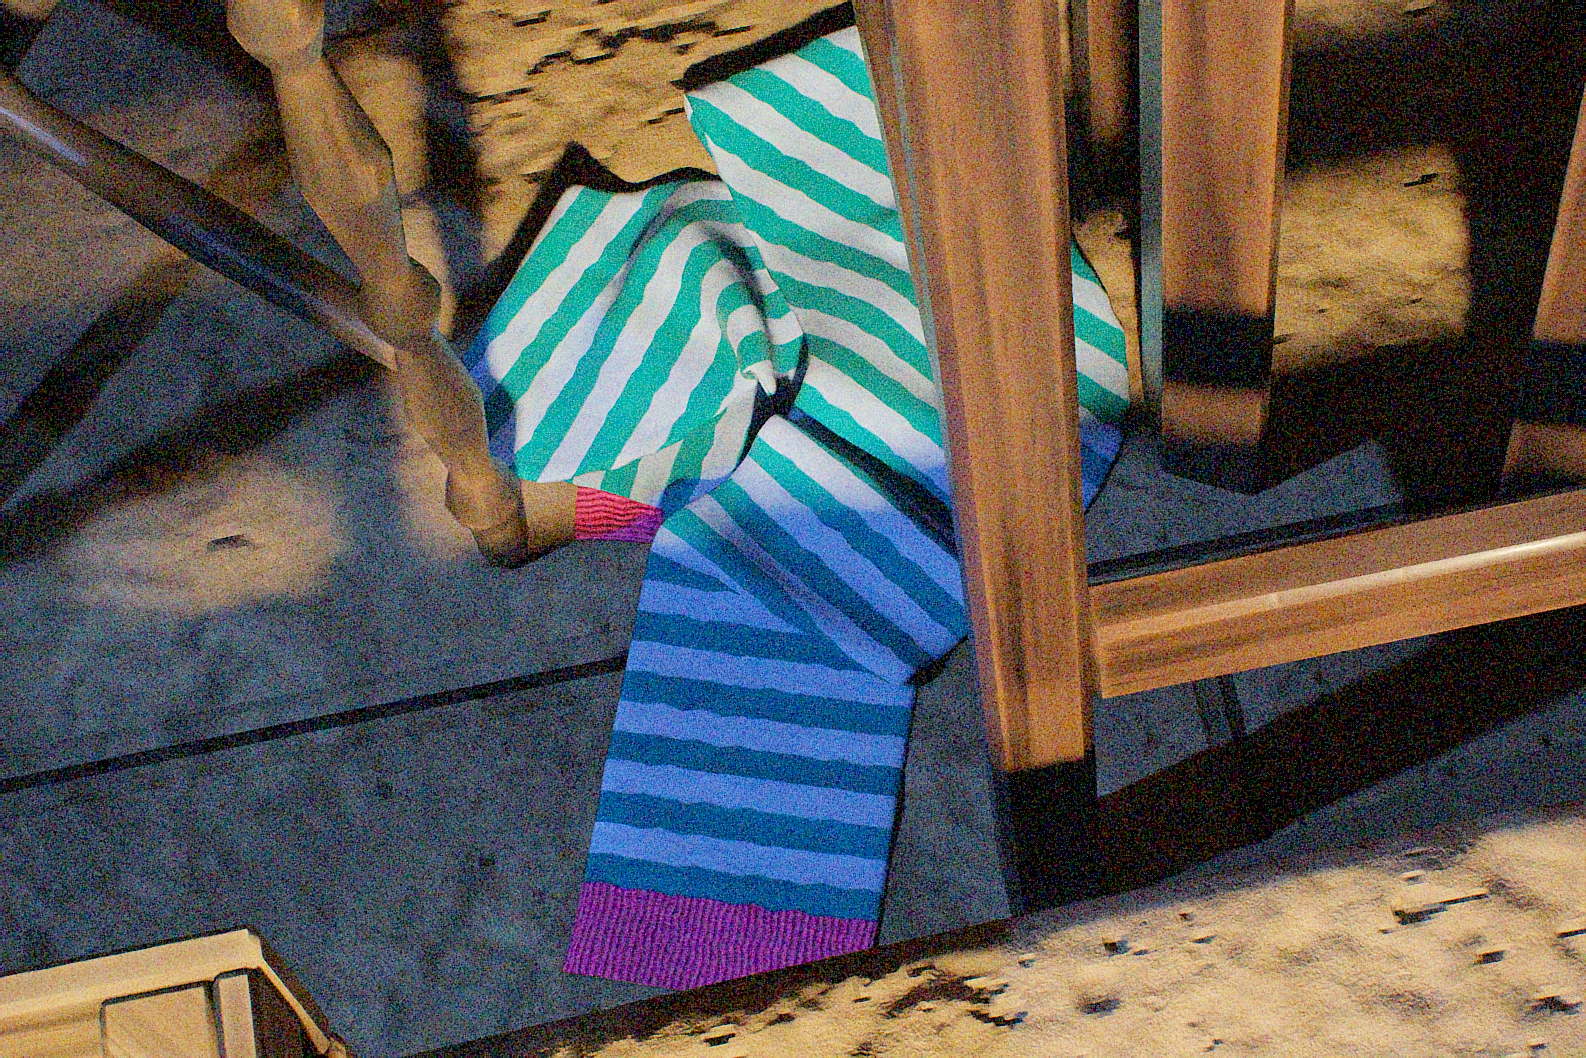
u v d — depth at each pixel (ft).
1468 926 2.766
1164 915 2.812
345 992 3.499
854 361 3.666
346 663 3.658
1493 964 2.749
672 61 3.947
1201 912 2.807
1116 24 3.498
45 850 3.602
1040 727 2.958
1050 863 3.288
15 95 3.438
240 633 3.687
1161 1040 2.752
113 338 3.865
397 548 3.712
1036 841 3.224
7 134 3.447
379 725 3.635
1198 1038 2.749
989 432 2.421
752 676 3.595
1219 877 2.832
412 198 3.904
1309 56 3.860
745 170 3.852
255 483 3.765
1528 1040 2.718
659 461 3.707
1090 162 3.775
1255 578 2.858
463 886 3.535
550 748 3.592
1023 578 2.663
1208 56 2.877
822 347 3.676
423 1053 2.850
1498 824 2.820
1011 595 2.689
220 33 4.032
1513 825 2.816
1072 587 2.695
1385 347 3.692
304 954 3.521
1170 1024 2.757
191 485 3.772
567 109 3.934
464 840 3.557
